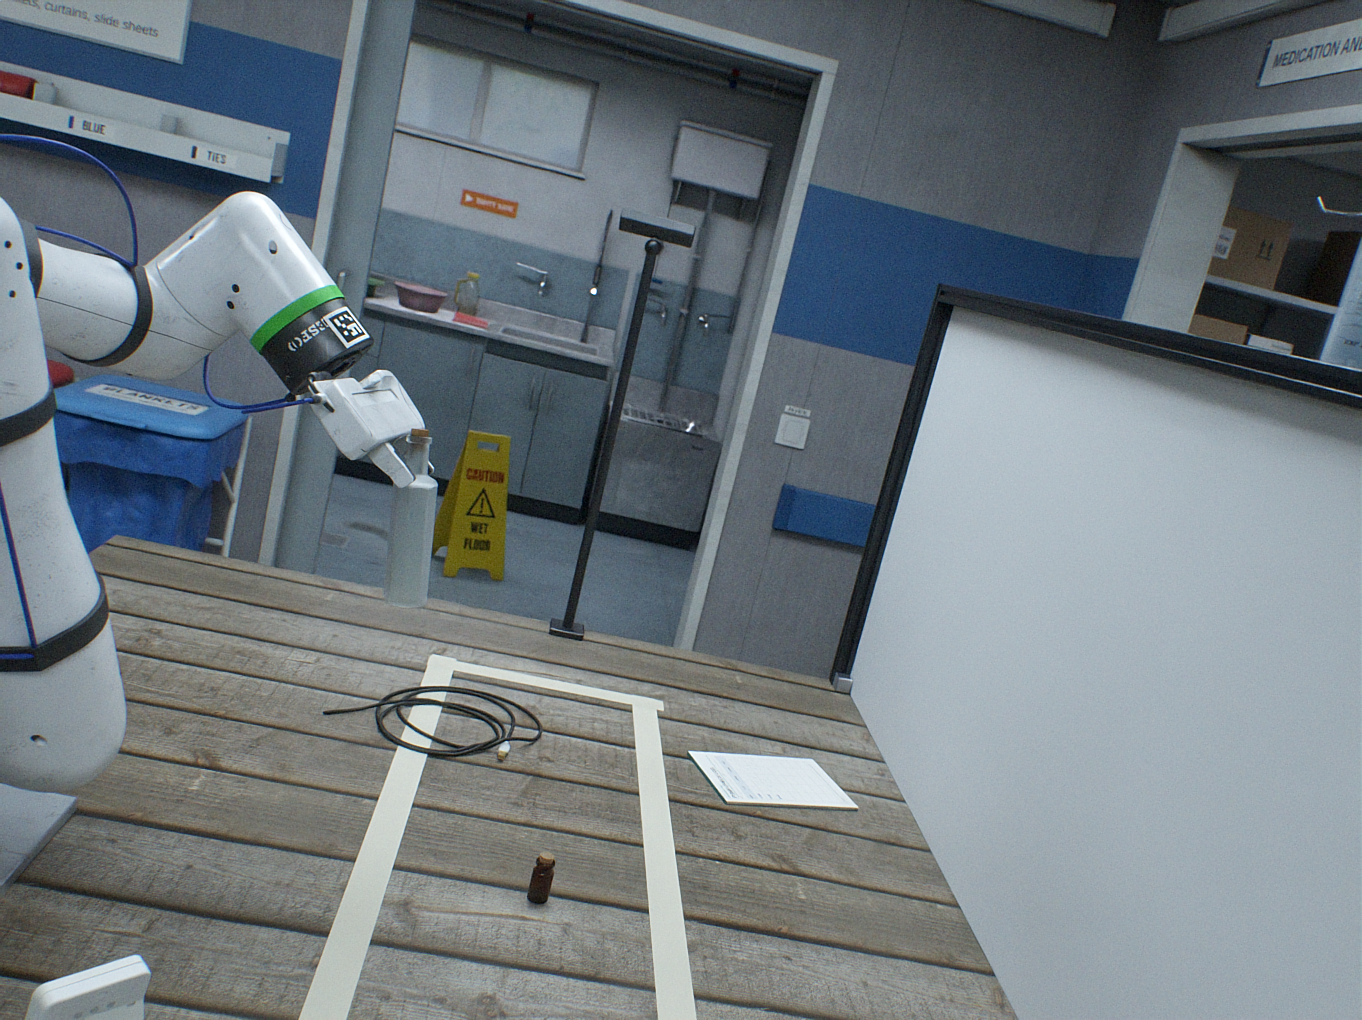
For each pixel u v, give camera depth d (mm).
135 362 1263
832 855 1643
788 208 3488
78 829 1291
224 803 1409
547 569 5795
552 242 6908
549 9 6645
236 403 3366
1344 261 4208
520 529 6369
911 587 2062
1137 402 1407
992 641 1671
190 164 3339
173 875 1255
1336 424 1043
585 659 2126
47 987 931
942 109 3458
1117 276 3348
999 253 3558
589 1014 1199
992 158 3498
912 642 1996
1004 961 1437
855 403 3621
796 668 3790
